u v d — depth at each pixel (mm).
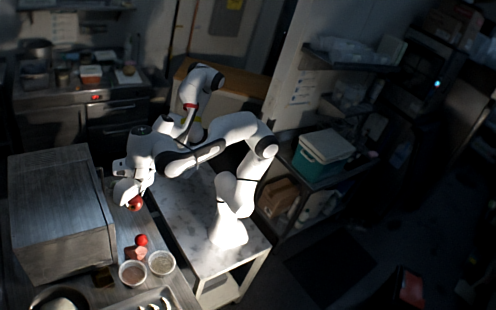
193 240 1464
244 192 1270
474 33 2393
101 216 1008
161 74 3054
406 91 2623
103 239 1020
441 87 2610
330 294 2291
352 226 3056
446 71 2421
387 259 2772
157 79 3141
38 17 2166
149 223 1403
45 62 2144
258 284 2229
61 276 996
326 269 2504
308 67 1875
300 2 1724
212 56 3665
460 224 3590
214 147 994
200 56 3559
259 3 3548
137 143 906
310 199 2506
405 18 2380
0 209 1147
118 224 1338
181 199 1665
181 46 3312
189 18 3140
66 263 972
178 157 920
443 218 3603
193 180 1818
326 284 2368
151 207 2559
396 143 2801
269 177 2657
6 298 903
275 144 1125
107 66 2603
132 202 1036
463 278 2702
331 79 2273
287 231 2305
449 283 2653
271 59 3739
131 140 907
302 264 2491
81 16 2420
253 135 1147
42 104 2004
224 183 1337
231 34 3483
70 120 2242
